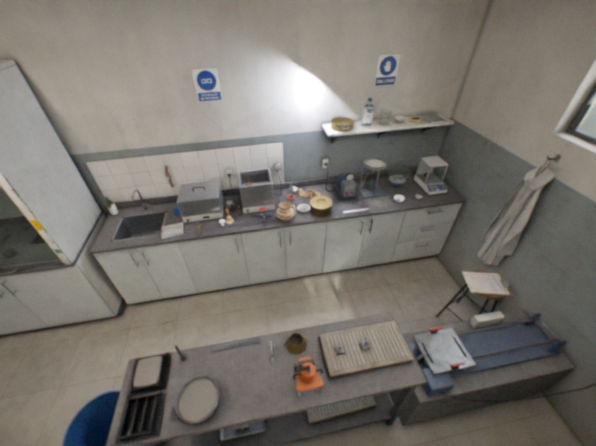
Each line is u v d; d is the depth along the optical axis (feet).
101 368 8.237
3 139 5.837
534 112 6.698
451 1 7.268
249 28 6.867
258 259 9.232
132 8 6.259
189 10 6.454
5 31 6.127
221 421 4.809
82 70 6.803
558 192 6.406
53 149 7.294
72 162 8.002
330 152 9.395
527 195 6.759
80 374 8.123
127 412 4.860
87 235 8.244
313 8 6.843
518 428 6.896
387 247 10.016
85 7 6.113
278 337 5.924
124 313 9.611
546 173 6.387
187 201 8.113
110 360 8.408
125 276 8.661
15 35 6.196
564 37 5.888
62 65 6.674
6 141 5.903
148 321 9.358
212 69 7.267
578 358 6.455
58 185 7.300
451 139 9.537
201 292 10.111
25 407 7.514
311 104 8.287
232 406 4.976
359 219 8.905
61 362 8.399
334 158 9.566
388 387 5.145
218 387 5.217
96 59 6.717
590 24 5.432
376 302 9.692
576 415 6.668
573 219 6.175
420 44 7.785
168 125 7.946
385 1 7.014
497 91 7.590
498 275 7.994
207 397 4.933
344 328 6.040
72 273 7.709
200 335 8.938
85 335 9.036
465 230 9.454
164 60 6.969
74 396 7.688
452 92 8.831
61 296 8.172
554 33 6.061
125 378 5.378
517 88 7.031
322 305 9.655
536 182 6.545
